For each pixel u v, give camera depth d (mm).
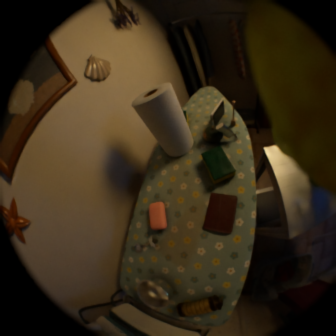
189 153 405
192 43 582
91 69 195
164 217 297
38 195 109
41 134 116
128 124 435
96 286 176
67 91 157
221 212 265
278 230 292
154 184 385
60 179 185
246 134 371
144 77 475
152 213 304
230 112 454
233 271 182
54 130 155
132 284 211
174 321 114
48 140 141
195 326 91
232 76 1149
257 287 485
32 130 82
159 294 181
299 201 250
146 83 501
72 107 194
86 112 246
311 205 217
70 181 217
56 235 134
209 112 495
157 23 396
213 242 239
